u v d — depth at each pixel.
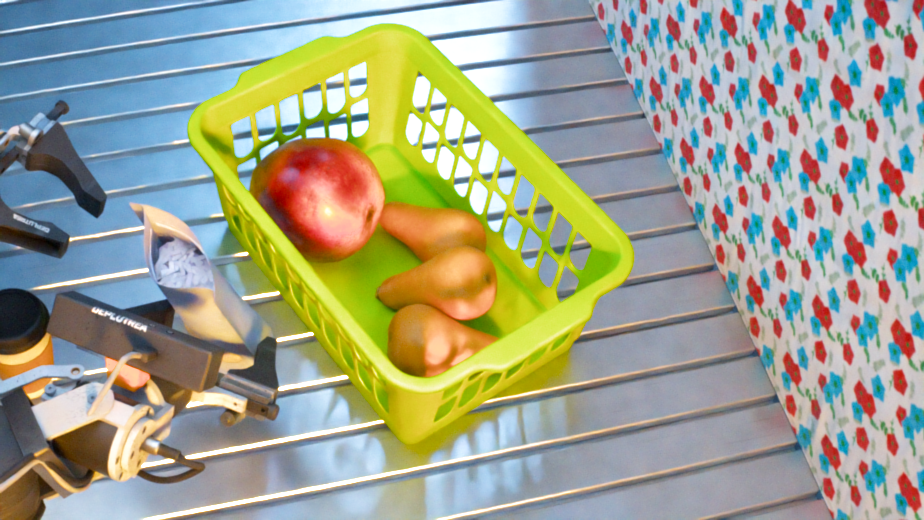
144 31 1.479
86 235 1.302
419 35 1.291
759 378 1.256
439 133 1.315
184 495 1.142
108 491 1.139
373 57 1.307
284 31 1.492
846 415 1.118
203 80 1.439
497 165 1.255
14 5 1.493
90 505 1.129
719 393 1.243
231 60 1.459
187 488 1.147
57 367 0.900
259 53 1.469
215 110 1.221
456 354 1.197
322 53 1.267
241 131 1.397
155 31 1.480
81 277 1.272
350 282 1.287
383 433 1.194
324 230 1.200
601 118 1.447
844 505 1.145
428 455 1.183
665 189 1.398
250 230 1.316
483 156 1.399
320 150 1.206
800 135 1.118
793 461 1.204
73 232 1.303
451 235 1.250
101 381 0.936
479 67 1.489
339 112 1.326
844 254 1.079
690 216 1.371
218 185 1.252
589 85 1.479
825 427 1.160
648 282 1.331
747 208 1.244
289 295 1.246
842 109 1.041
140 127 1.392
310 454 1.176
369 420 1.201
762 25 1.148
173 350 0.889
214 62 1.456
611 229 1.162
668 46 1.357
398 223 1.295
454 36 1.515
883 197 1.004
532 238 1.338
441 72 1.272
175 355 0.889
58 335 0.908
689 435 1.214
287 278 1.216
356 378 1.199
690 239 1.352
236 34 1.497
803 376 1.187
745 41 1.186
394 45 1.304
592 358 1.257
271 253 1.217
